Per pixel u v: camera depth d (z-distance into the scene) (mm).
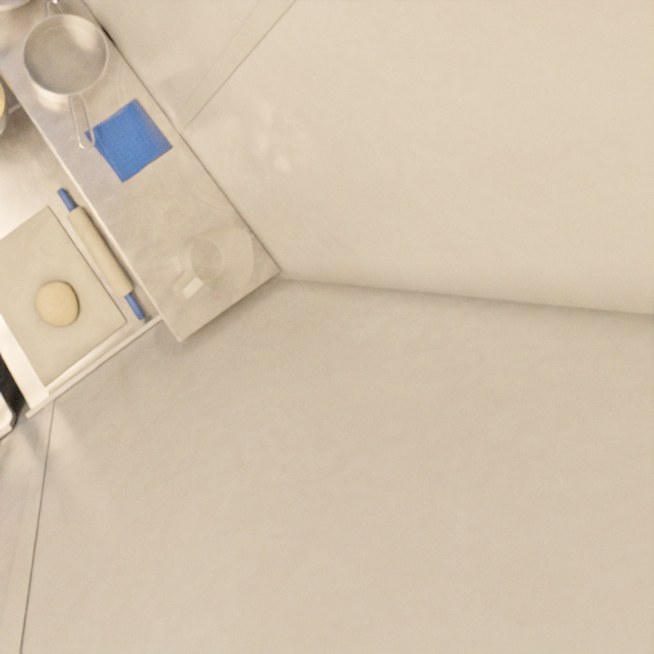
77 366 1522
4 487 1019
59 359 1512
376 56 516
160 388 945
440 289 650
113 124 1150
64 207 1632
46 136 1151
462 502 375
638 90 351
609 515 314
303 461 513
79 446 945
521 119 428
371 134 588
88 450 898
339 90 591
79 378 1422
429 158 535
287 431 574
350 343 668
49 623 544
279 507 476
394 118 544
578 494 335
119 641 458
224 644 389
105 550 592
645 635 257
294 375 678
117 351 1439
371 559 376
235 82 789
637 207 395
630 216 403
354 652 329
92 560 592
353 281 833
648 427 349
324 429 538
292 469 512
